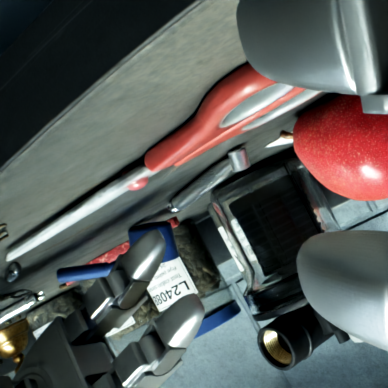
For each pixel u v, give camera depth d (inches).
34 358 16.87
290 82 4.44
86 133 7.92
